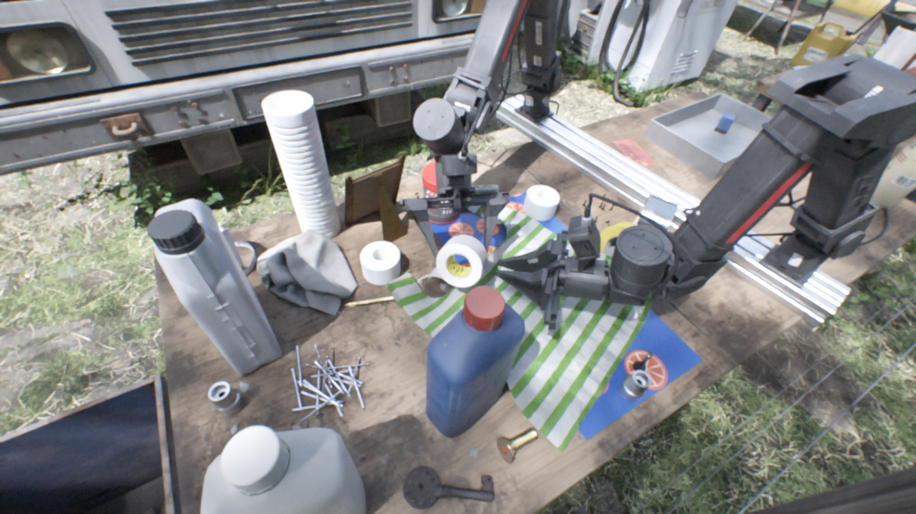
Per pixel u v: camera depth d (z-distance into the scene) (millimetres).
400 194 813
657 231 483
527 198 771
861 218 537
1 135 1326
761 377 1517
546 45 770
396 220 714
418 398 537
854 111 350
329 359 567
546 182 866
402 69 1881
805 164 404
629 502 1215
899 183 824
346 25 1674
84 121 1411
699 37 2821
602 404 545
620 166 851
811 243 625
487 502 462
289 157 579
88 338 1470
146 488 1007
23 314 1519
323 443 321
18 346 1434
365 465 480
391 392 541
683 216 755
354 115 2229
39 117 1344
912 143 797
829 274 731
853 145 415
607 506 1205
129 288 1623
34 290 1589
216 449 482
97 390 1347
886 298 1664
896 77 372
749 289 697
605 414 536
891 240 803
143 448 911
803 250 626
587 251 497
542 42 765
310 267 623
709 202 475
